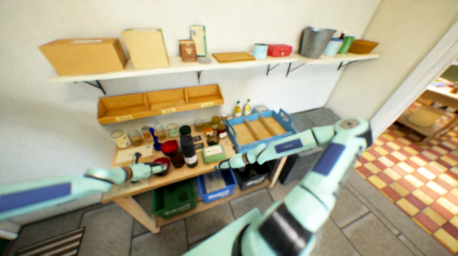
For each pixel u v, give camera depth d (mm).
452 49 926
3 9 566
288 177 1514
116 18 691
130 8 687
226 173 1562
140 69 692
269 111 1303
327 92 1666
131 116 858
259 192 1599
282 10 935
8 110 760
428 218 1458
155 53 685
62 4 609
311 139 558
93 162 1140
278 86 1337
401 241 1305
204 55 858
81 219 1344
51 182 360
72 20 646
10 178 986
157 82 938
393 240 1306
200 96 1098
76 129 941
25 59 669
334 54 1094
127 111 916
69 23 649
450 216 1480
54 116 851
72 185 387
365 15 1189
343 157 425
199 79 1026
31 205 324
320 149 1311
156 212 1094
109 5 658
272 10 914
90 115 918
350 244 1272
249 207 1476
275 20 959
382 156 2069
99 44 590
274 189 1632
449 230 1383
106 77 644
